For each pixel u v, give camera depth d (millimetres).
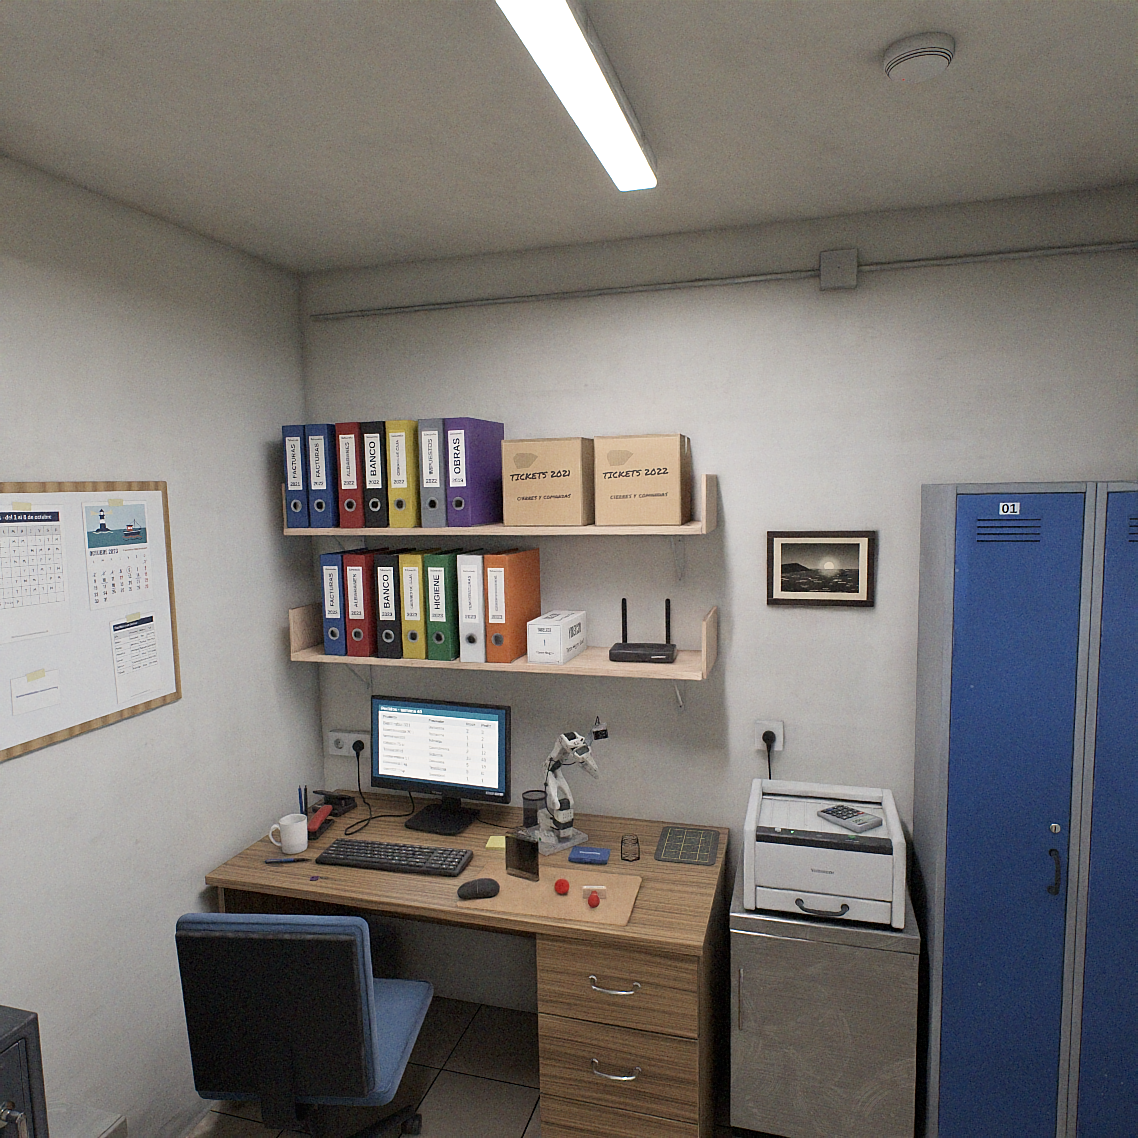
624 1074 2020
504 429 2637
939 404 2267
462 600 2410
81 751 1974
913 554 2327
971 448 2256
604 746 2654
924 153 1856
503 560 2368
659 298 2454
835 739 2443
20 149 1734
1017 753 1887
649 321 2469
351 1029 1770
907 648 2359
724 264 2390
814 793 2352
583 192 2060
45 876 1883
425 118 1628
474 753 2561
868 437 2329
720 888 2429
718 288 2402
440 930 2903
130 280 2101
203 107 1562
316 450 2501
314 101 1547
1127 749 1822
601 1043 2029
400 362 2715
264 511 2629
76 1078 1970
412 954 2947
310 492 2523
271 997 1770
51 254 1882
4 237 1772
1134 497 1767
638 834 2522
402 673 2837
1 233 1765
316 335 2793
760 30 1334
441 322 2659
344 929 1755
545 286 2549
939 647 1954
